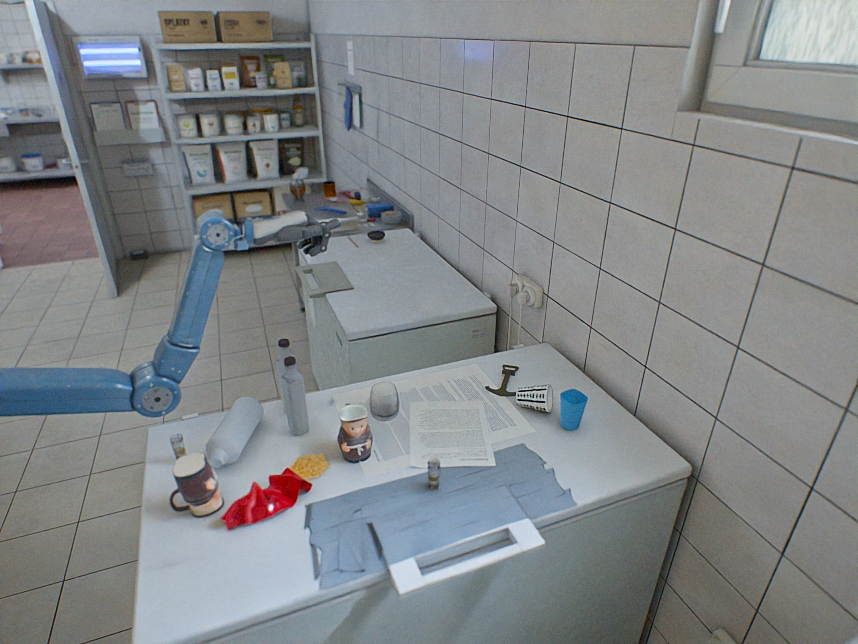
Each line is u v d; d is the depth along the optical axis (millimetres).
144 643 988
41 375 1231
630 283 1540
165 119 4649
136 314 4014
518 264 2105
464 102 2287
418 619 1249
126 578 2083
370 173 3780
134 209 4862
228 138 4487
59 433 2831
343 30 3807
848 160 960
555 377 1748
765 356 1182
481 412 1587
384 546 1165
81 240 5422
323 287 2356
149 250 5058
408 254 2726
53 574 2096
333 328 2298
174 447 1363
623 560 1477
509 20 1880
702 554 1460
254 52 4675
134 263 4888
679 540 1535
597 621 1576
